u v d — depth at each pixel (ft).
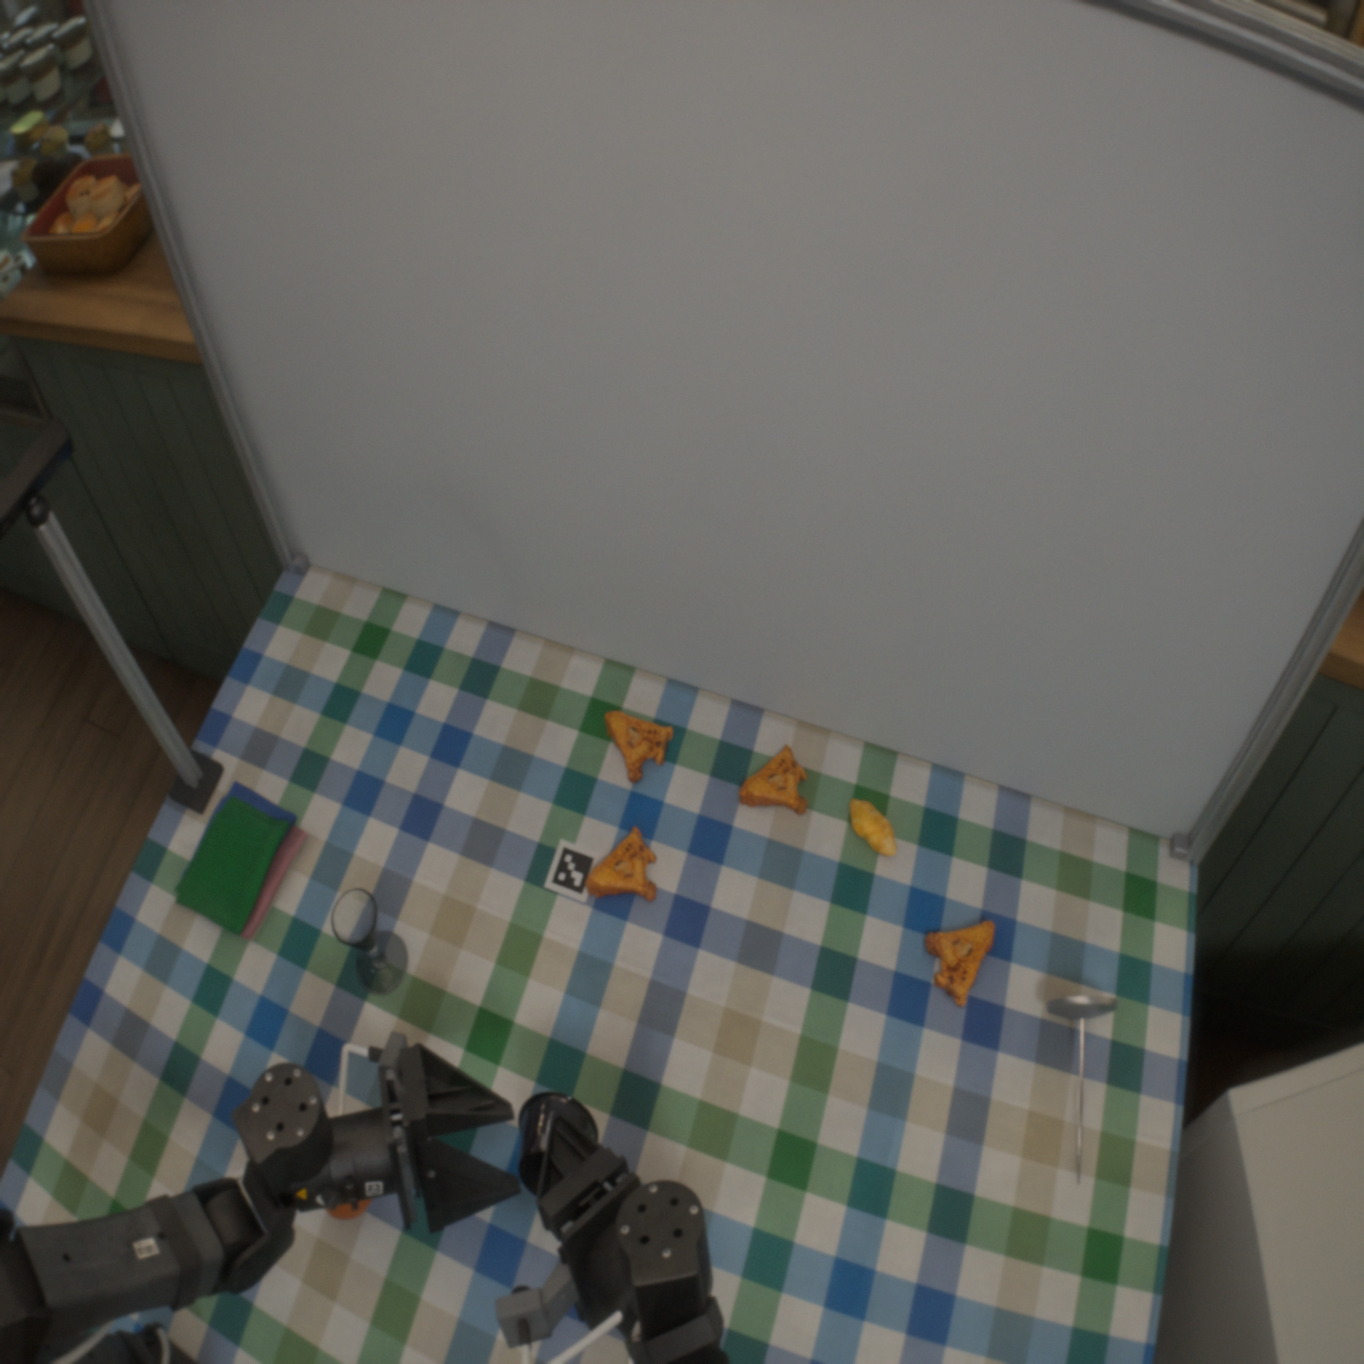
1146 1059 3.109
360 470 3.761
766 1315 2.811
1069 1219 2.875
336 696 4.010
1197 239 1.995
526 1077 3.219
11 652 7.432
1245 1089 2.932
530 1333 2.169
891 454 2.809
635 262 2.667
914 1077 3.155
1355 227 1.773
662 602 3.660
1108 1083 3.083
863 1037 3.234
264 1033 3.306
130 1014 3.336
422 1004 3.354
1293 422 2.184
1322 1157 2.771
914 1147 3.040
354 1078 3.225
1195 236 1.993
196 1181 3.033
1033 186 2.093
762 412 2.880
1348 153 1.674
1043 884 3.461
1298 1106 2.873
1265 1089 2.921
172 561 6.131
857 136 2.182
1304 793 3.848
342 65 2.488
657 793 3.727
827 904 3.477
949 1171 2.992
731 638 3.659
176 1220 2.119
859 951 3.384
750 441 2.975
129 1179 3.024
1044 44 1.851
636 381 2.971
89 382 5.038
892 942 3.393
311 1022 3.326
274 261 3.118
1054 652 3.093
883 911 3.452
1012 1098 3.092
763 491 3.098
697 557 3.422
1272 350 2.085
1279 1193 2.738
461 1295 2.867
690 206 2.482
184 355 4.411
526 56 2.318
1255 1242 2.690
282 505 4.131
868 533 3.055
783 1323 2.796
